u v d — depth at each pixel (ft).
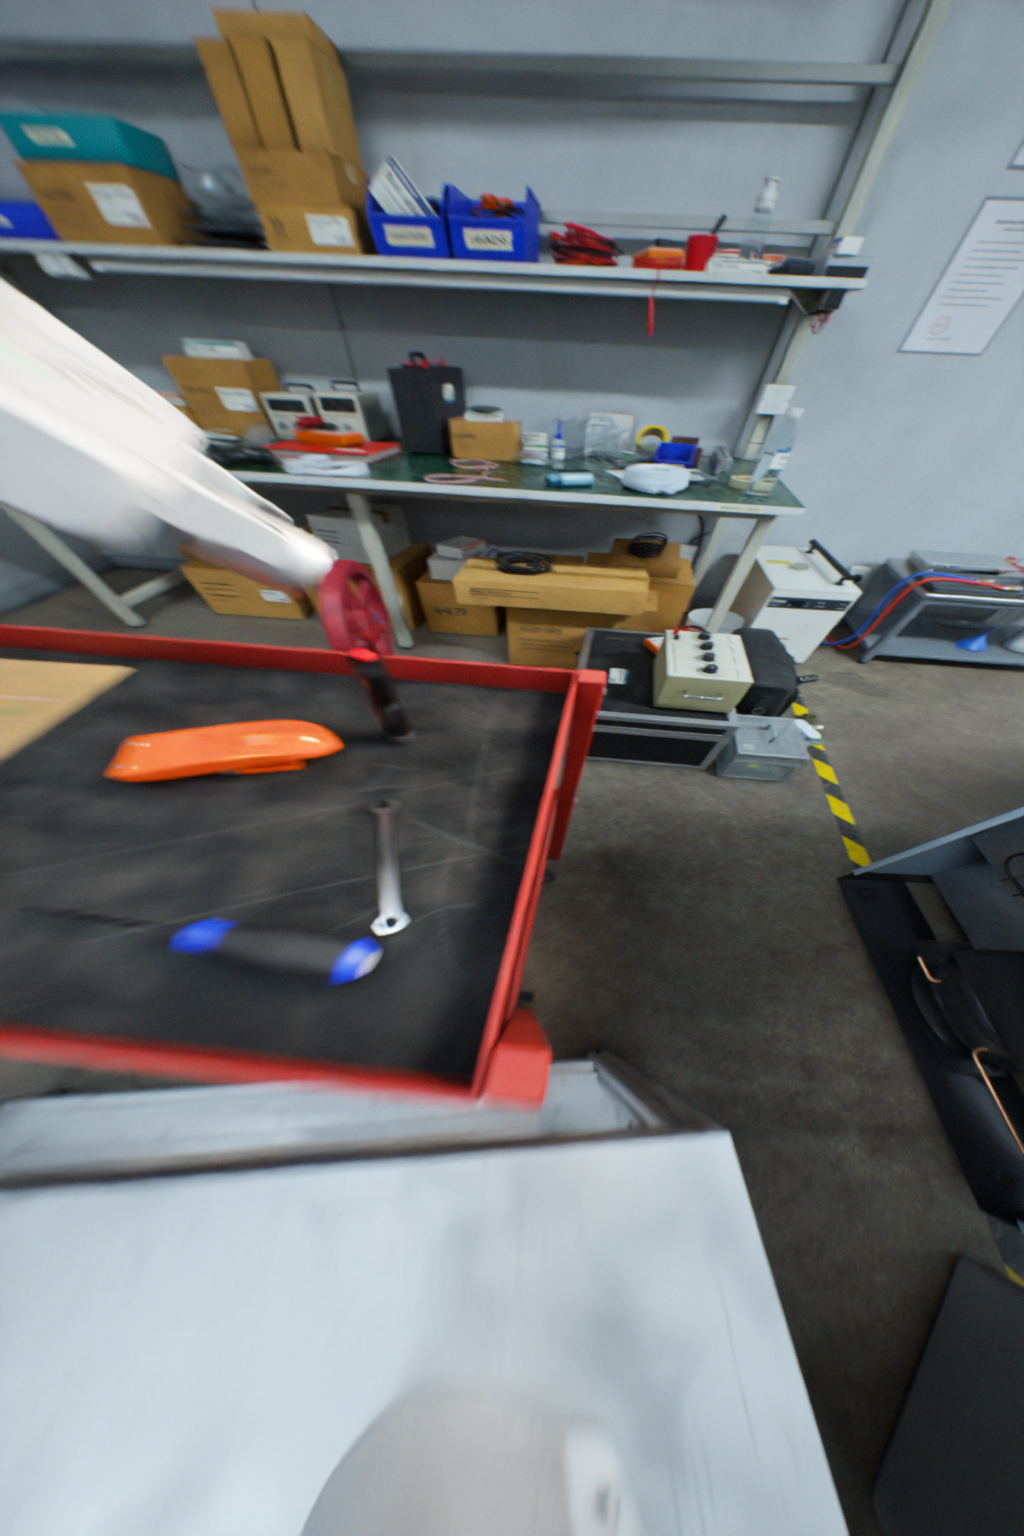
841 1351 1.995
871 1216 2.310
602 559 5.894
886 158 3.485
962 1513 1.541
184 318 4.768
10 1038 0.697
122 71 3.464
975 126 3.327
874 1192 2.377
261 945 0.817
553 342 4.655
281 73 3.006
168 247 3.718
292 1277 0.925
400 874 1.029
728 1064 2.776
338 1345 0.866
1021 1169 2.378
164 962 0.869
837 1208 2.327
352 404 4.661
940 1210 2.336
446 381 4.491
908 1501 1.645
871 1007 3.049
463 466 4.451
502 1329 0.887
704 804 4.339
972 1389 1.776
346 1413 0.812
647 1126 1.234
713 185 3.676
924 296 4.116
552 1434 0.791
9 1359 0.840
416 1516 0.660
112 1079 2.606
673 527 6.319
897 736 5.226
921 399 4.784
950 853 2.978
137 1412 0.805
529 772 1.285
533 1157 1.075
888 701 5.747
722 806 4.329
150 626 6.431
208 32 3.284
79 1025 0.787
